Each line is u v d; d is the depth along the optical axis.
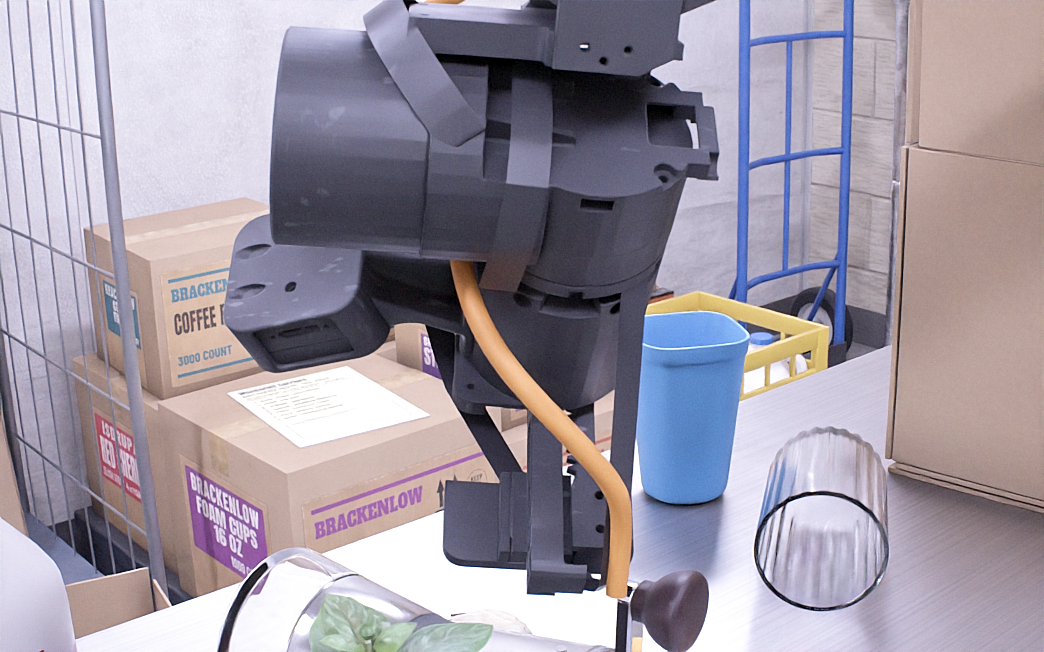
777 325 2.750
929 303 0.815
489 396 0.466
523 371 0.423
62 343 2.221
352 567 0.769
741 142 3.206
